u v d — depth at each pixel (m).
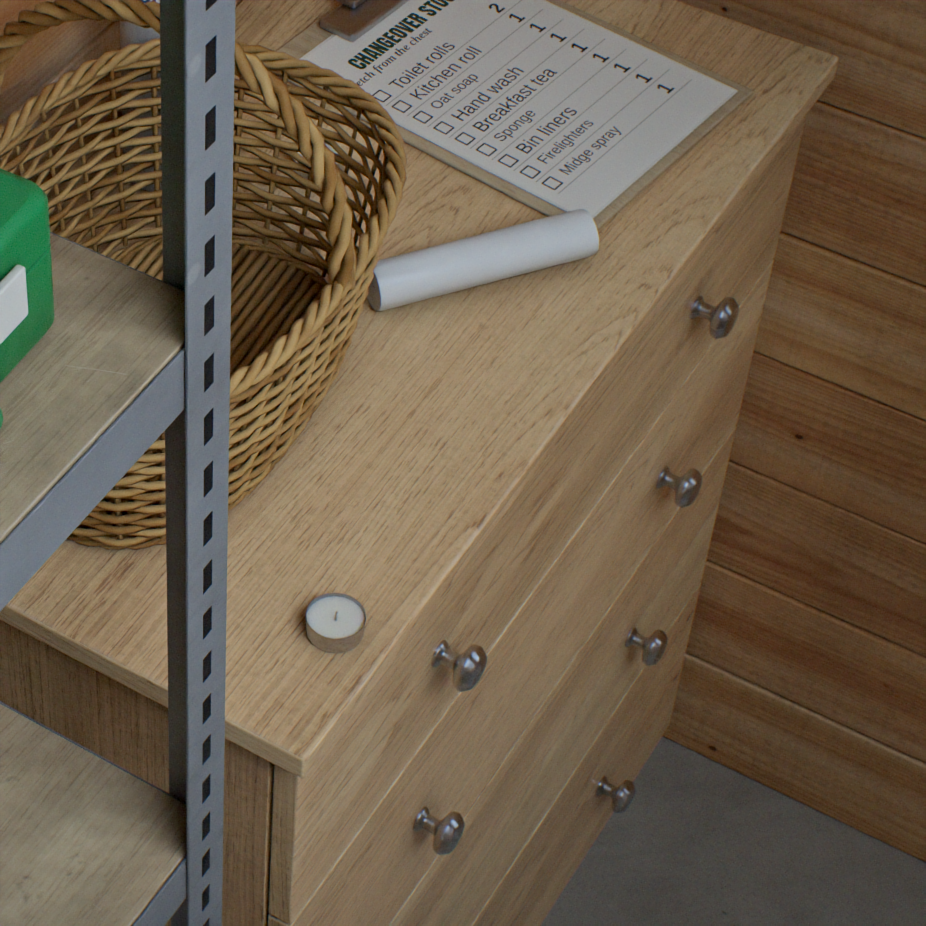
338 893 1.735
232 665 1.555
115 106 1.754
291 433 1.644
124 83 1.750
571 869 2.441
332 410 1.709
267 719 1.524
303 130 1.493
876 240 2.088
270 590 1.597
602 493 1.927
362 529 1.631
